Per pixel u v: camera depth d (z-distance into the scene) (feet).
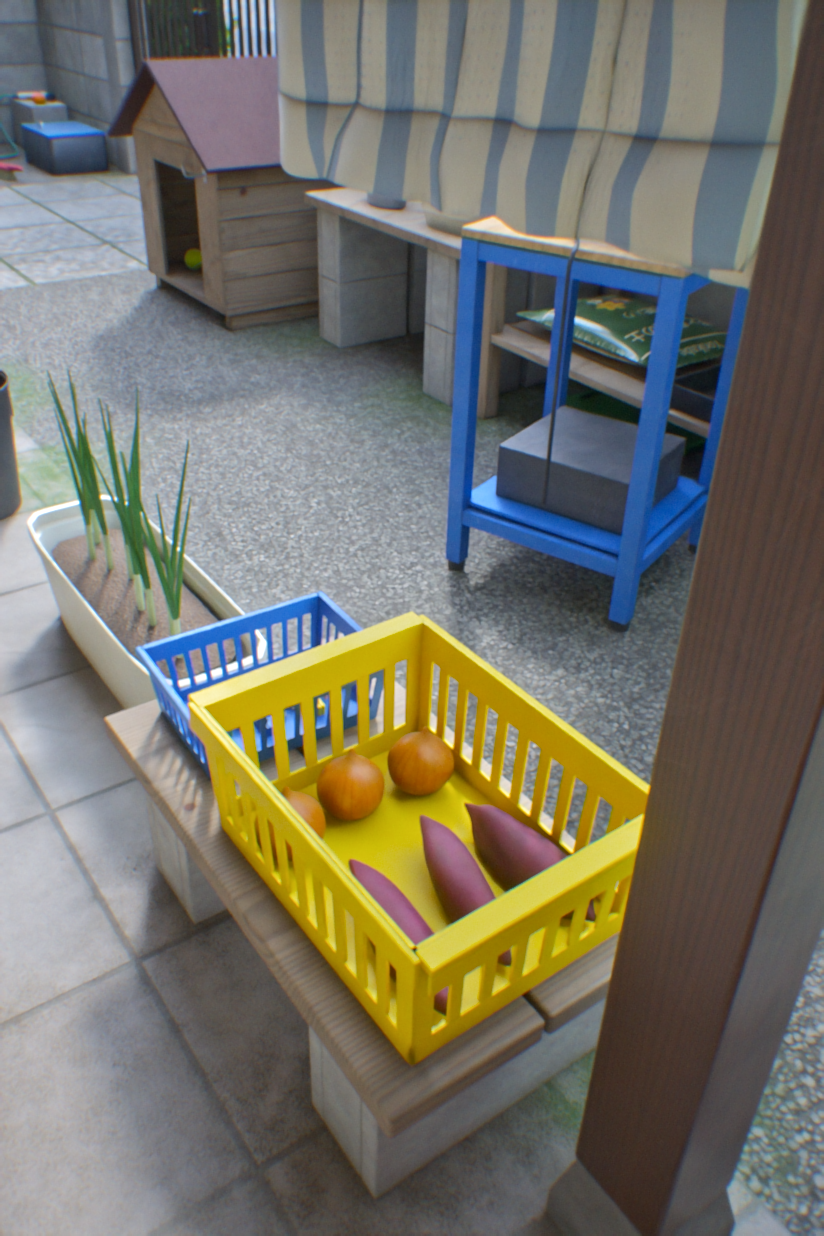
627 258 4.988
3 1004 3.819
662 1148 2.640
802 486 1.695
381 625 3.748
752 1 2.697
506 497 6.335
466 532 6.429
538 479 6.133
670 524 6.199
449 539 6.447
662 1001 2.448
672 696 2.103
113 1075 3.595
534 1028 2.970
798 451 1.681
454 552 6.470
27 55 18.962
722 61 2.813
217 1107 3.502
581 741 3.227
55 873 4.361
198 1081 3.584
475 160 3.762
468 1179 3.318
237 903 3.324
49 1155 3.354
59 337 10.171
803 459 1.678
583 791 4.865
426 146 4.044
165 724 4.069
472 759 3.750
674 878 2.273
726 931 2.183
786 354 1.645
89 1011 3.804
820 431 1.636
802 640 1.789
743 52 2.770
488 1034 2.943
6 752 4.999
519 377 9.213
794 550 1.746
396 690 4.290
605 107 3.256
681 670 2.059
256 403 8.839
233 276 10.164
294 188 10.108
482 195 3.794
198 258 11.379
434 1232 3.181
